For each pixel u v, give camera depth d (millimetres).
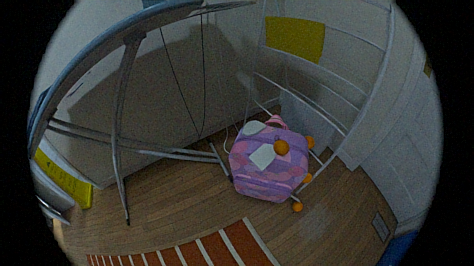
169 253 473
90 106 398
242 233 564
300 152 405
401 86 200
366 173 634
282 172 434
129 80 486
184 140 947
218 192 739
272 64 883
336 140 766
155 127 755
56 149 258
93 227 444
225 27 556
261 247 499
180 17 286
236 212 651
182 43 519
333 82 612
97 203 621
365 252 261
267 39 556
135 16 121
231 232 573
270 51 793
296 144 419
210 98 839
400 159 321
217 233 572
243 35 634
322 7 360
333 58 525
